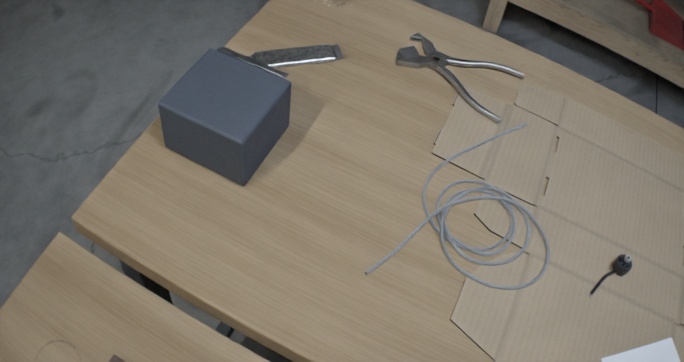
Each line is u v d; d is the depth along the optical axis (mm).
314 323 573
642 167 761
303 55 799
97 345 524
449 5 2329
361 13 888
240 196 655
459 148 735
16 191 1539
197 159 666
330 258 621
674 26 2074
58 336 522
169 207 633
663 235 690
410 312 593
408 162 714
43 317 531
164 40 2000
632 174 750
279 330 564
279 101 655
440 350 570
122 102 1797
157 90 1845
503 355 570
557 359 572
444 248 639
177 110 621
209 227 625
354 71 803
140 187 644
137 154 672
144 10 2097
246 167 641
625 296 628
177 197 643
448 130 752
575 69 2191
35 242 1450
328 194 671
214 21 2091
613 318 608
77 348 519
